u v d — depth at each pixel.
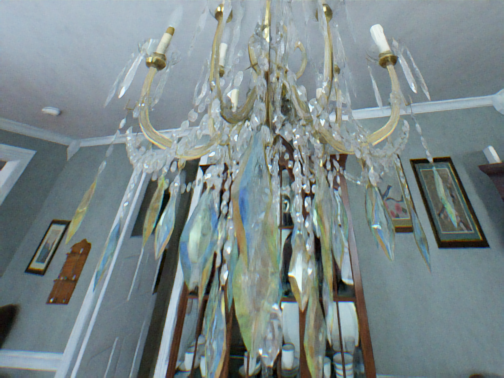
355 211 1.700
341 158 1.576
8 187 2.028
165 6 1.010
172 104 1.887
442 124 1.945
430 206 1.616
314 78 1.600
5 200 2.005
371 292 1.429
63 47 1.224
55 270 1.877
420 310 1.344
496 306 1.295
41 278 1.862
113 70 1.428
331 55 0.316
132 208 2.088
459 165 1.741
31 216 2.166
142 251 2.133
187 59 1.355
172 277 3.044
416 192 1.694
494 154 1.381
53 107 1.857
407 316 1.340
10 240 2.008
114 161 2.391
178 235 3.246
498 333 1.238
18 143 2.132
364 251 1.554
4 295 1.842
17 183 2.095
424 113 2.032
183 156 0.307
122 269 1.918
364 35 1.224
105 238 1.947
